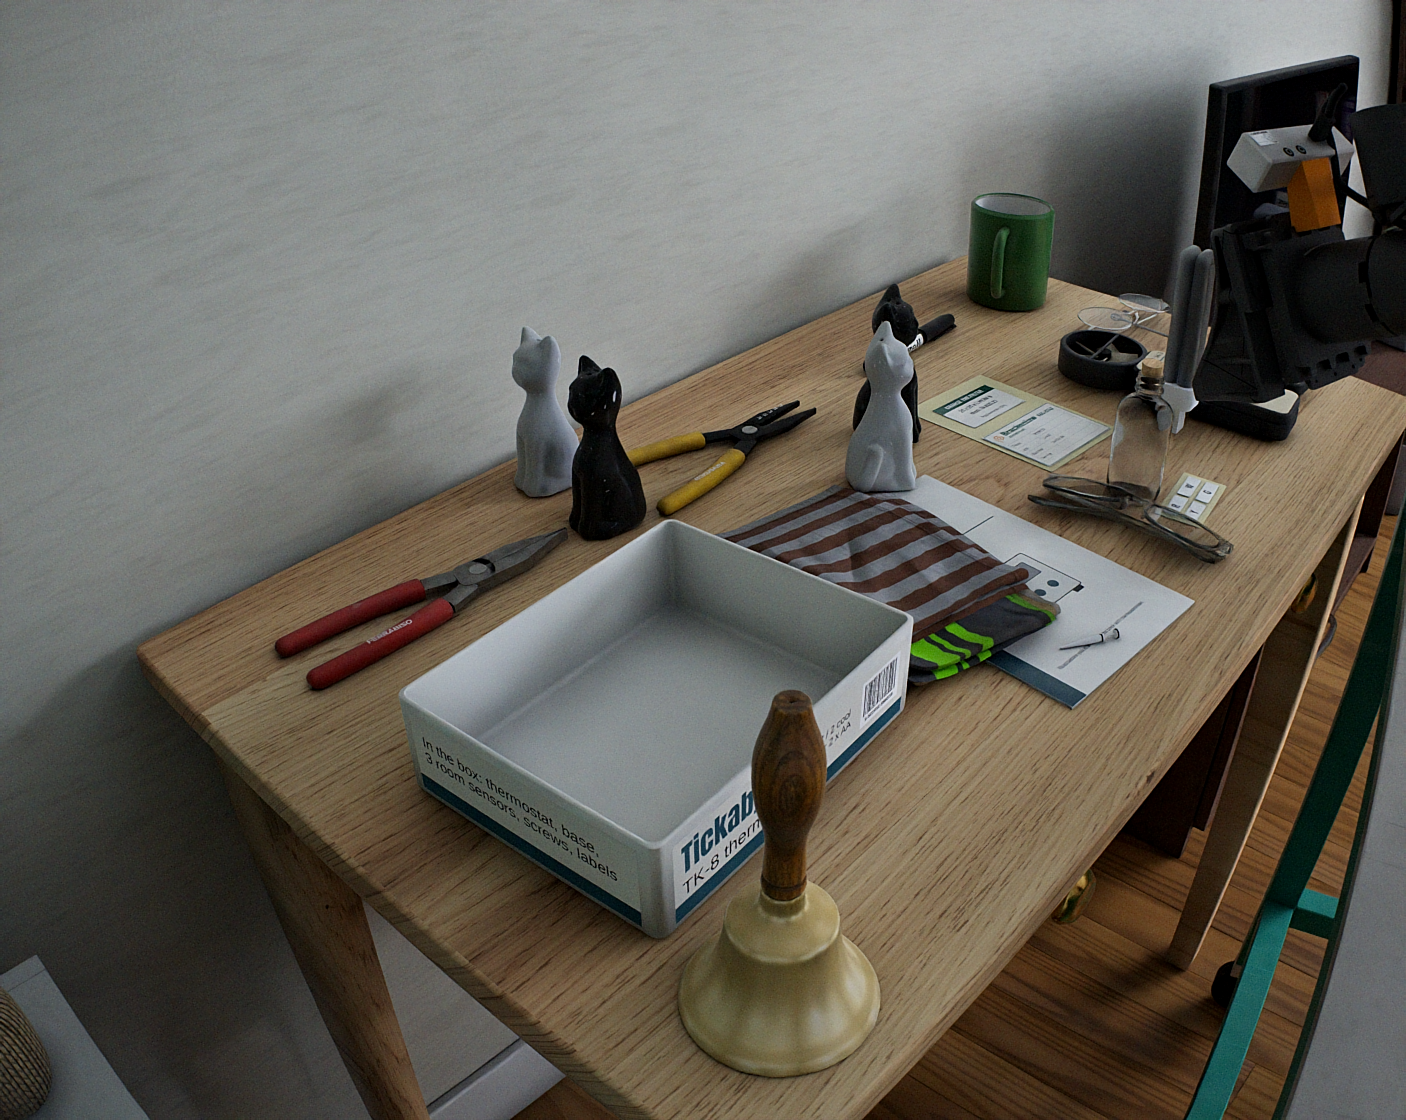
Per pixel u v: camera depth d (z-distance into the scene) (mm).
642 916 504
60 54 531
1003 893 525
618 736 618
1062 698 637
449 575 731
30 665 652
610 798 580
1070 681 649
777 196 1021
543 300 869
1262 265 623
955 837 557
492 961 498
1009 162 1294
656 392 968
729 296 1022
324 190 699
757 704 638
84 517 652
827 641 649
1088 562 749
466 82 745
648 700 642
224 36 604
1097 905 1459
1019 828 560
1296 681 1098
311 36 647
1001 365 1008
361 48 676
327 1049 973
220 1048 873
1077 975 1366
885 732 622
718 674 660
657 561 690
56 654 664
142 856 761
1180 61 1569
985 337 1060
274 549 769
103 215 593
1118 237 1588
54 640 660
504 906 525
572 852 516
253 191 662
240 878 838
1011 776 590
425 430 831
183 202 629
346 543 783
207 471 709
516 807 529
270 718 633
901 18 1057
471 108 756
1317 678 1825
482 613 715
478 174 782
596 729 623
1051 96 1316
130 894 762
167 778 759
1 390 582
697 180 941
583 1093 1247
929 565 725
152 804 756
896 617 611
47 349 597
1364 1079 409
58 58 531
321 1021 955
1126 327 1030
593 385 735
